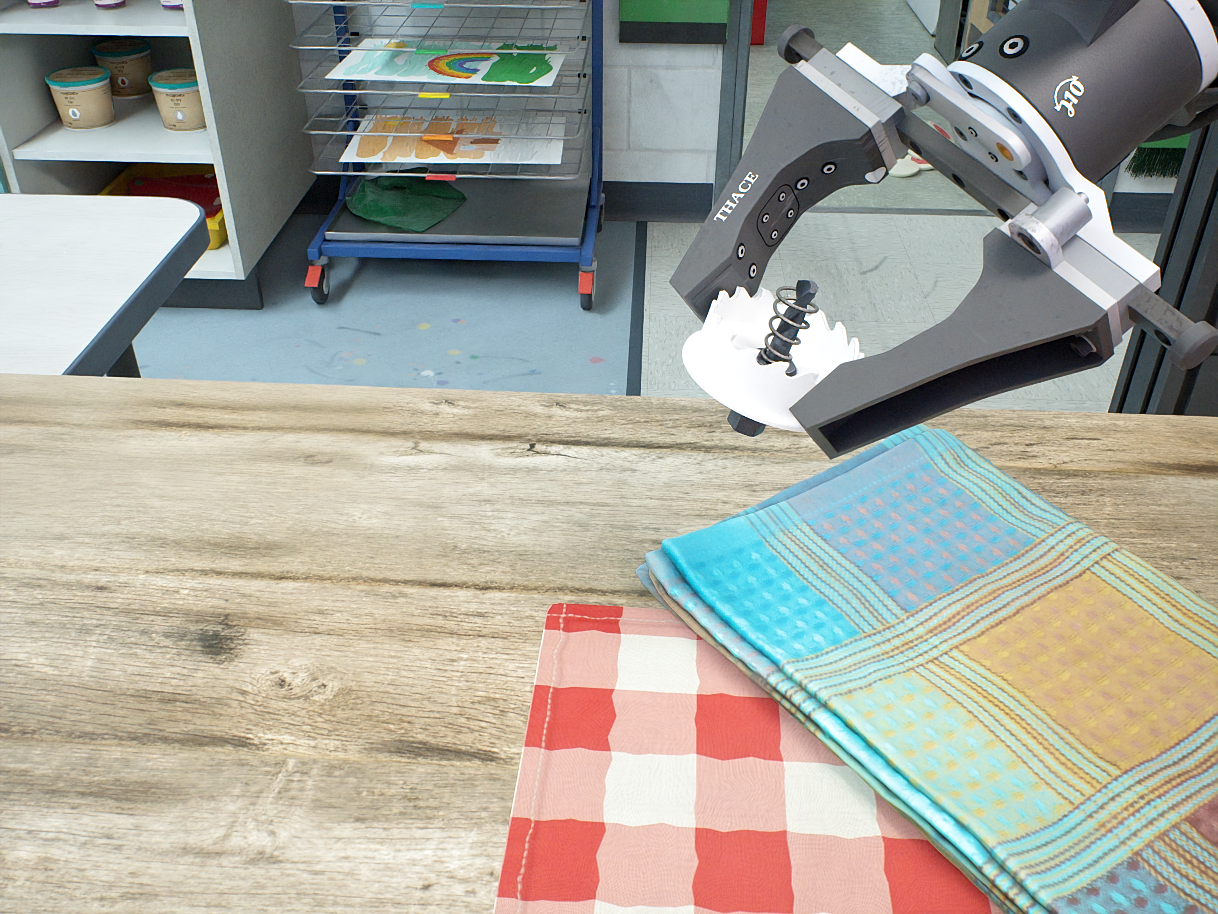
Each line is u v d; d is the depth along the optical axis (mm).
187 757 388
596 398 585
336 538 488
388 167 2821
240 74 2284
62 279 969
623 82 2677
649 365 2261
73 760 387
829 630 422
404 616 448
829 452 341
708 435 556
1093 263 308
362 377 2215
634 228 2827
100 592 458
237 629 441
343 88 2640
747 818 368
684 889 346
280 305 2469
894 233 2810
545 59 2385
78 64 2470
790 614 429
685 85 2674
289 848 358
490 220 2524
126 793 376
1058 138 319
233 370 2235
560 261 2409
